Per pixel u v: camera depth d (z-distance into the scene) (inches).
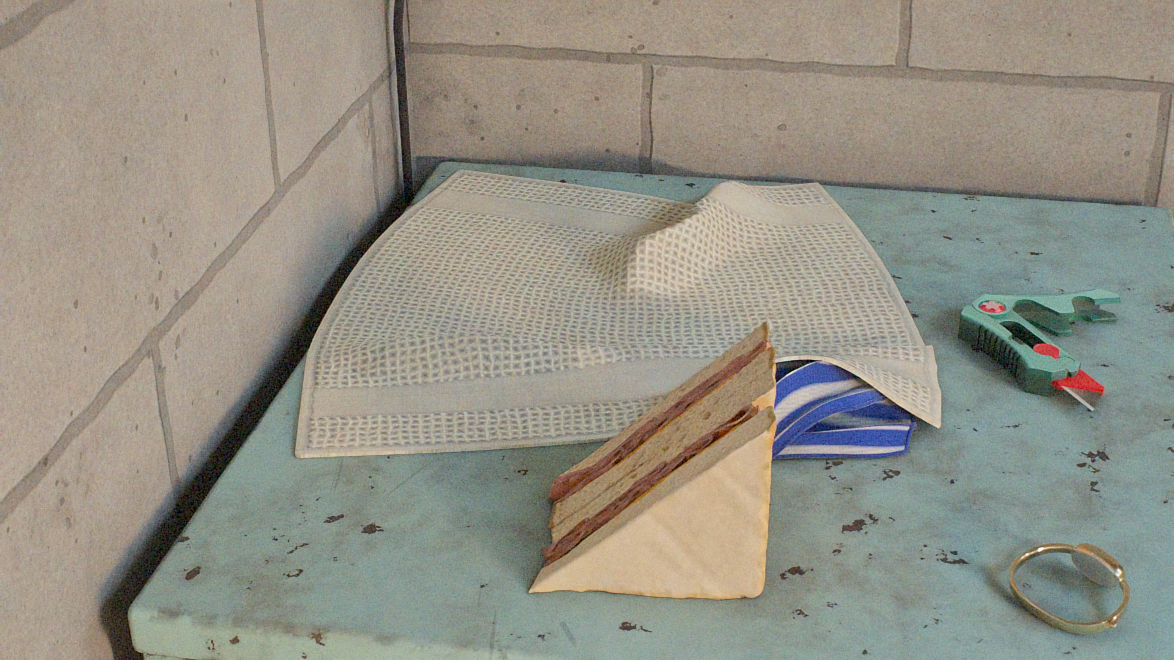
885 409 40.36
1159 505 37.30
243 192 41.75
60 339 32.91
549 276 47.61
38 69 31.21
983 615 33.89
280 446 39.87
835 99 53.10
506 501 37.72
